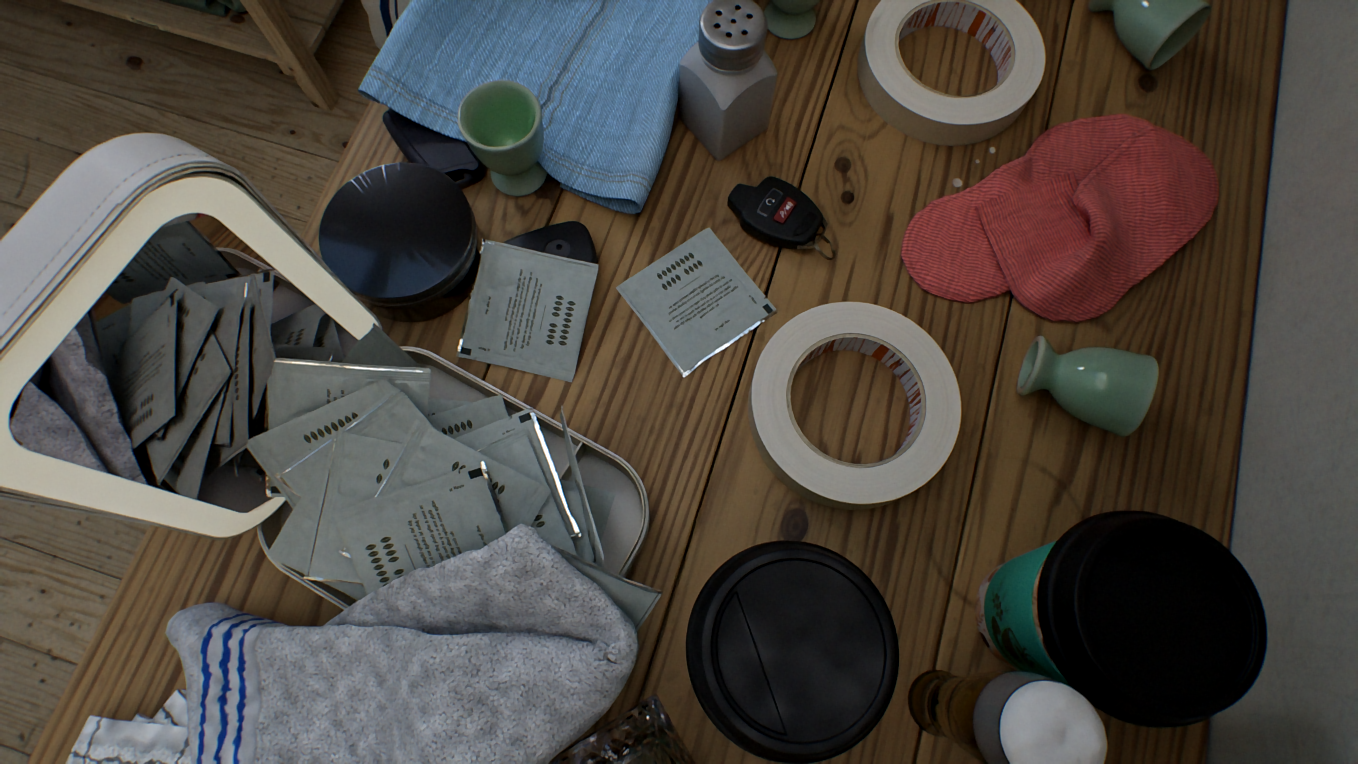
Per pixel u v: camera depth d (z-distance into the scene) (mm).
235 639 381
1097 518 343
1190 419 482
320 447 379
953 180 531
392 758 356
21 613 1295
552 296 484
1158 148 521
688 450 473
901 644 441
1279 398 461
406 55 515
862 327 472
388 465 380
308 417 374
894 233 518
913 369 465
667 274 504
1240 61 563
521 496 393
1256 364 491
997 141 540
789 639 316
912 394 475
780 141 539
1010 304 507
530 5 561
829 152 536
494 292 486
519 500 393
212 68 1618
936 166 534
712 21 451
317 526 380
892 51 533
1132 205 518
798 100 549
